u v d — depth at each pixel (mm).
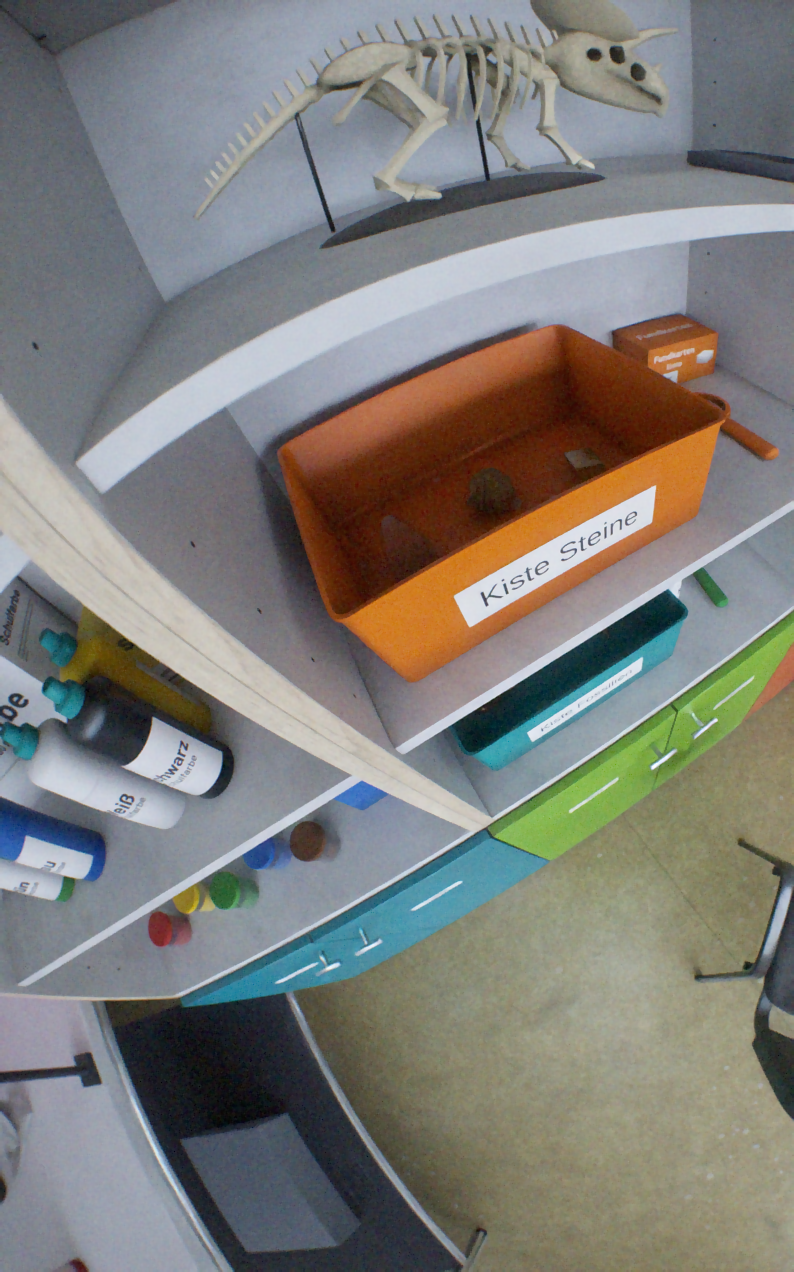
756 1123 824
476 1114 897
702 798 1351
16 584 303
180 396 120
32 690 297
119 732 250
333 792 369
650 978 1094
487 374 505
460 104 165
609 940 1159
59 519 104
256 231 281
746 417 582
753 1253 544
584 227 159
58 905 287
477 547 325
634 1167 786
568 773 702
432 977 1122
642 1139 836
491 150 335
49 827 263
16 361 71
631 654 627
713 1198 696
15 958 236
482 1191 747
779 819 1291
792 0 163
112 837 337
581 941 1163
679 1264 554
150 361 150
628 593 443
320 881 606
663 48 282
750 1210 650
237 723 401
